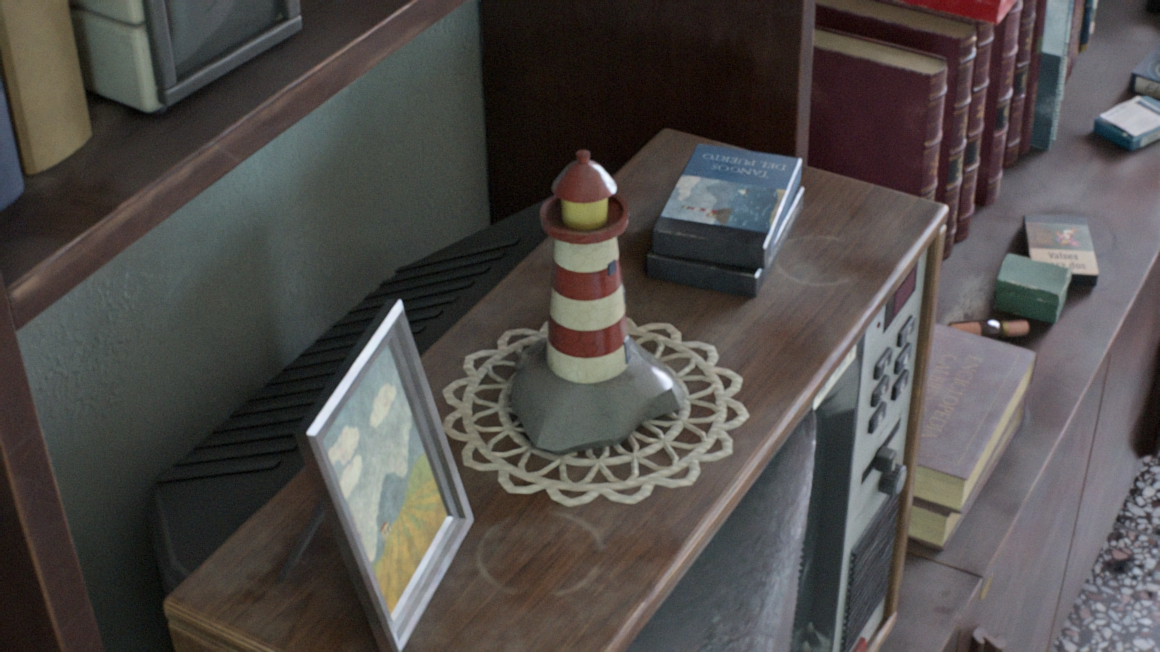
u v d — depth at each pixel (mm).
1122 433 2120
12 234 662
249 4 743
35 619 715
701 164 1139
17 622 726
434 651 847
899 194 1168
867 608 1306
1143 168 2002
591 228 916
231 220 1199
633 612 866
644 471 951
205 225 1175
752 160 1141
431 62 1363
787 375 1015
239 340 1248
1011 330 1730
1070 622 2395
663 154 1215
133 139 717
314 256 1301
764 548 1054
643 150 1220
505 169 1474
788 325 1053
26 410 657
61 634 713
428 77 1366
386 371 844
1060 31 1944
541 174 1456
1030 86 1974
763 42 1273
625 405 958
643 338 1044
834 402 1112
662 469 951
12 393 647
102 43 717
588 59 1365
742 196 1107
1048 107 2006
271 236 1246
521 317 1066
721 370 1018
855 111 1698
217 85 753
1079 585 2194
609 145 1402
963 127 1765
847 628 1271
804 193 1171
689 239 1073
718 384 1008
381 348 835
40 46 673
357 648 849
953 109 1741
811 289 1082
